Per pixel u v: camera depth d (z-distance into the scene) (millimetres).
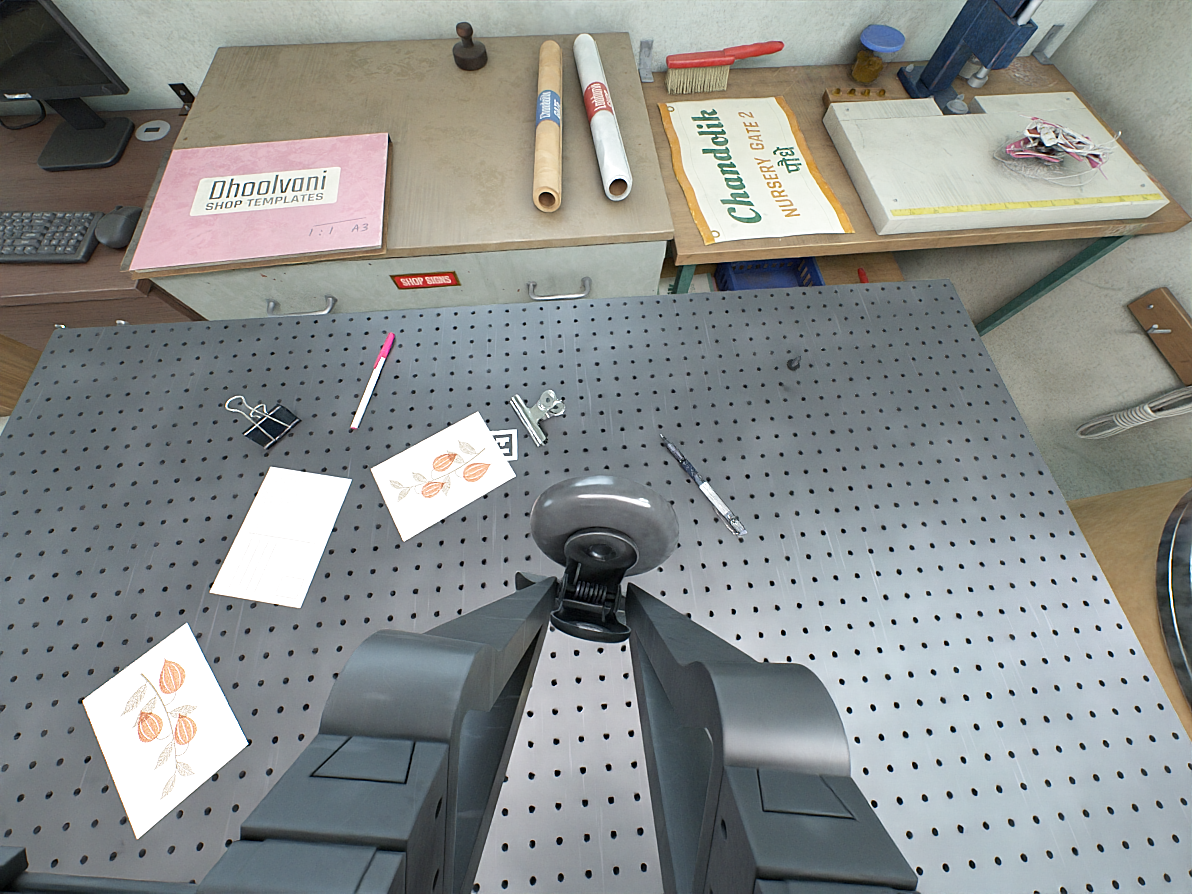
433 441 489
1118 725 390
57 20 696
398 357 533
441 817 55
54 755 369
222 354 531
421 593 425
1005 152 825
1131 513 540
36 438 483
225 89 794
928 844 354
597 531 114
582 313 564
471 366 530
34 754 369
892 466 486
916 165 806
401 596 424
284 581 427
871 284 592
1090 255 932
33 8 680
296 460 478
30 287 742
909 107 877
